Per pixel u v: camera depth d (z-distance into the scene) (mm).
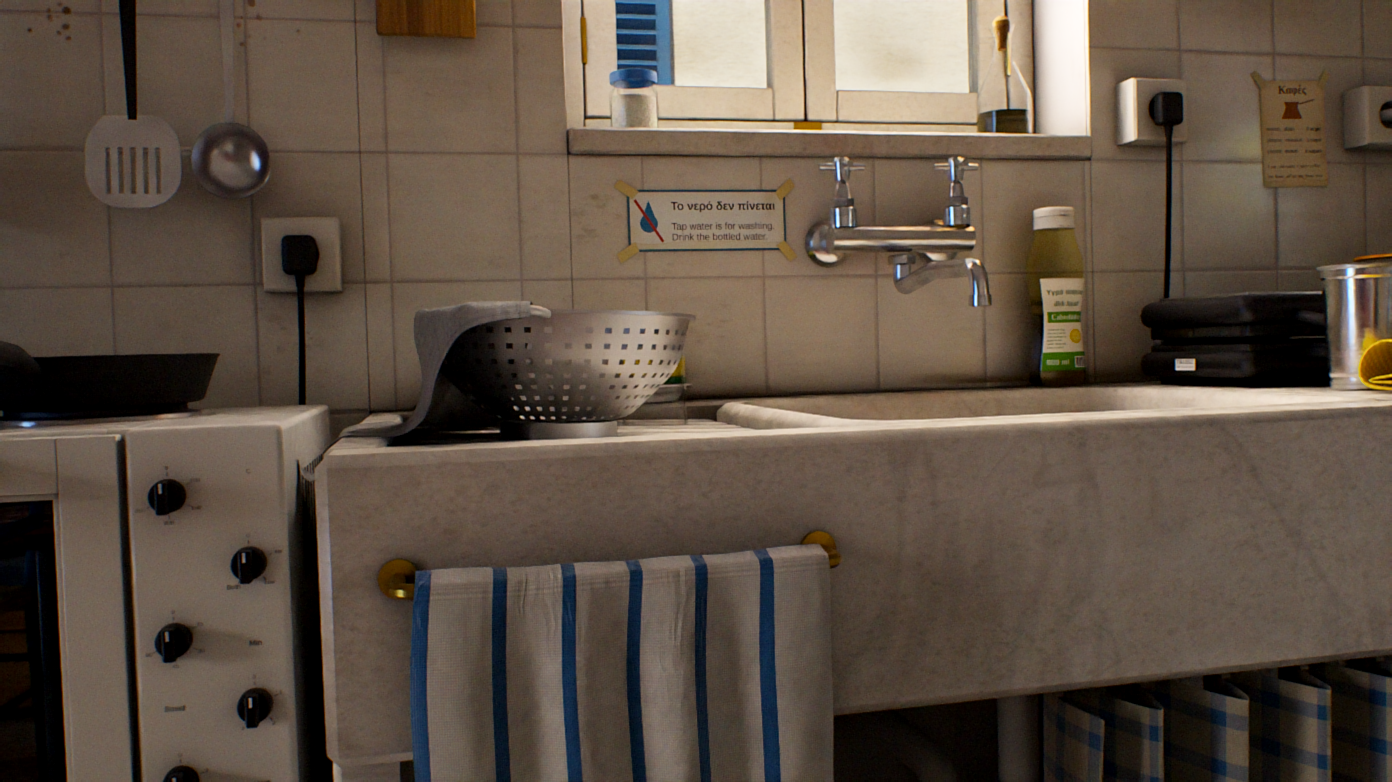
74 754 811
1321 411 876
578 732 681
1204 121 1548
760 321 1413
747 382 1411
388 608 716
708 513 762
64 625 811
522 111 1341
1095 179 1513
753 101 1552
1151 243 1534
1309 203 1589
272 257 1243
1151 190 1532
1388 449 884
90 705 813
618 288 1372
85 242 1239
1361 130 1568
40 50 1224
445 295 1327
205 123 1263
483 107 1331
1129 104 1486
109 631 815
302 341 1235
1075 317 1435
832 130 1574
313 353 1295
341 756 712
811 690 719
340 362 1302
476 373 906
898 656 795
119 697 817
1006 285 1487
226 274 1272
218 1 1263
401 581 689
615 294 1372
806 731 717
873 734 1297
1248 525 857
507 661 683
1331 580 875
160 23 1250
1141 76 1524
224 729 836
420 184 1317
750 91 1550
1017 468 812
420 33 1269
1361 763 946
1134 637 837
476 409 1126
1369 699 937
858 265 1440
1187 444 843
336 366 1301
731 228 1400
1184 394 1236
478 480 727
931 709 1488
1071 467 822
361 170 1302
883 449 789
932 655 801
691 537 760
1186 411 891
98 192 1188
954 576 803
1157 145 1526
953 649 805
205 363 990
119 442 821
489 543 730
